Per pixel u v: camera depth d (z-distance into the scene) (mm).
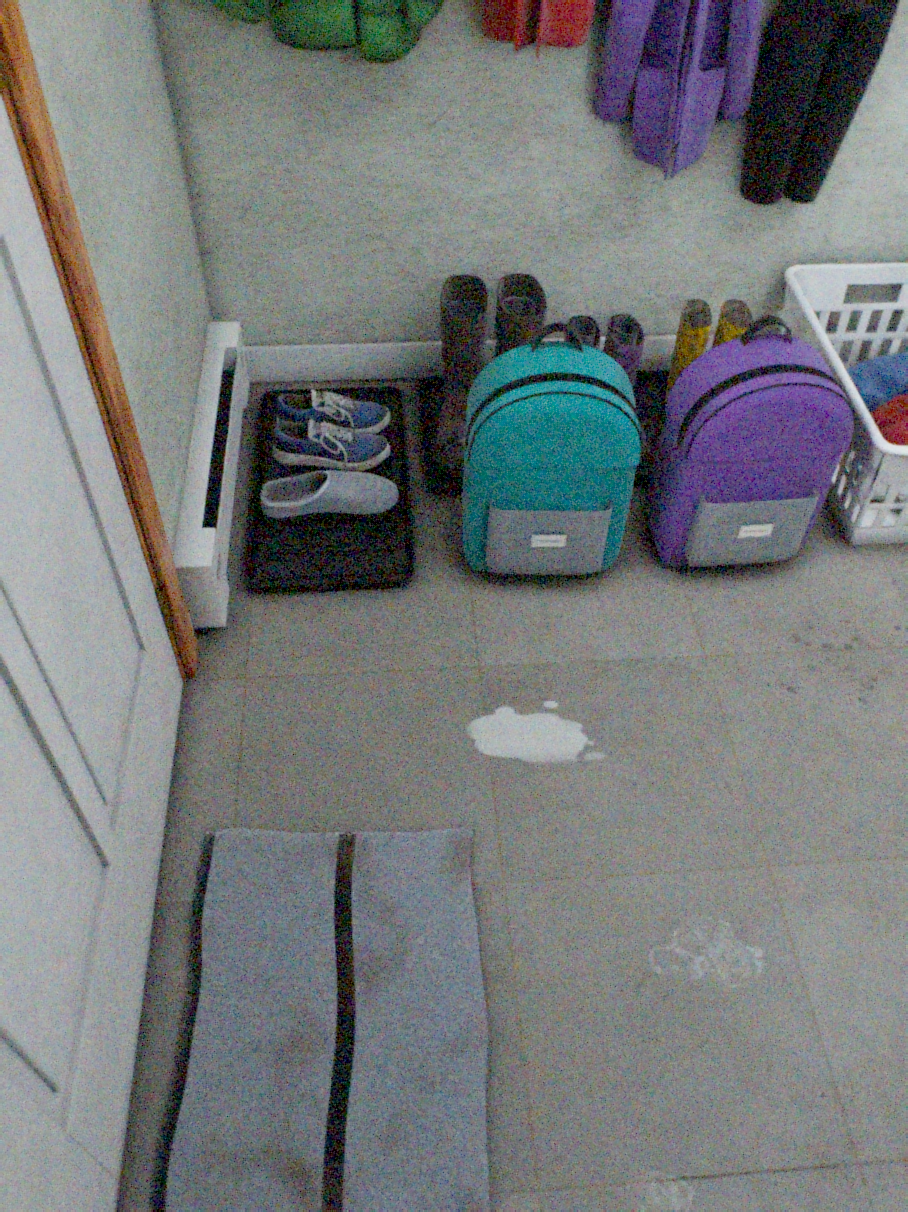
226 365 2058
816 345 1997
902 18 1784
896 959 1414
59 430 1127
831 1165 1241
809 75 1738
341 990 1362
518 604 1834
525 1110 1274
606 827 1540
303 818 1538
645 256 2099
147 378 1516
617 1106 1280
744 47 1684
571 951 1411
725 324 2011
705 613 1830
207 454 1808
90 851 1173
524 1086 1293
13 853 925
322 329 2172
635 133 1834
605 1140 1253
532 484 1698
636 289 2157
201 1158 1221
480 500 1729
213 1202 1191
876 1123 1273
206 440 1833
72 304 1159
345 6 1584
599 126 1887
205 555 1642
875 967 1405
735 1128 1266
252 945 1399
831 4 1612
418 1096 1275
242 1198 1195
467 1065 1298
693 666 1749
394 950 1400
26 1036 937
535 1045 1326
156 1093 1278
